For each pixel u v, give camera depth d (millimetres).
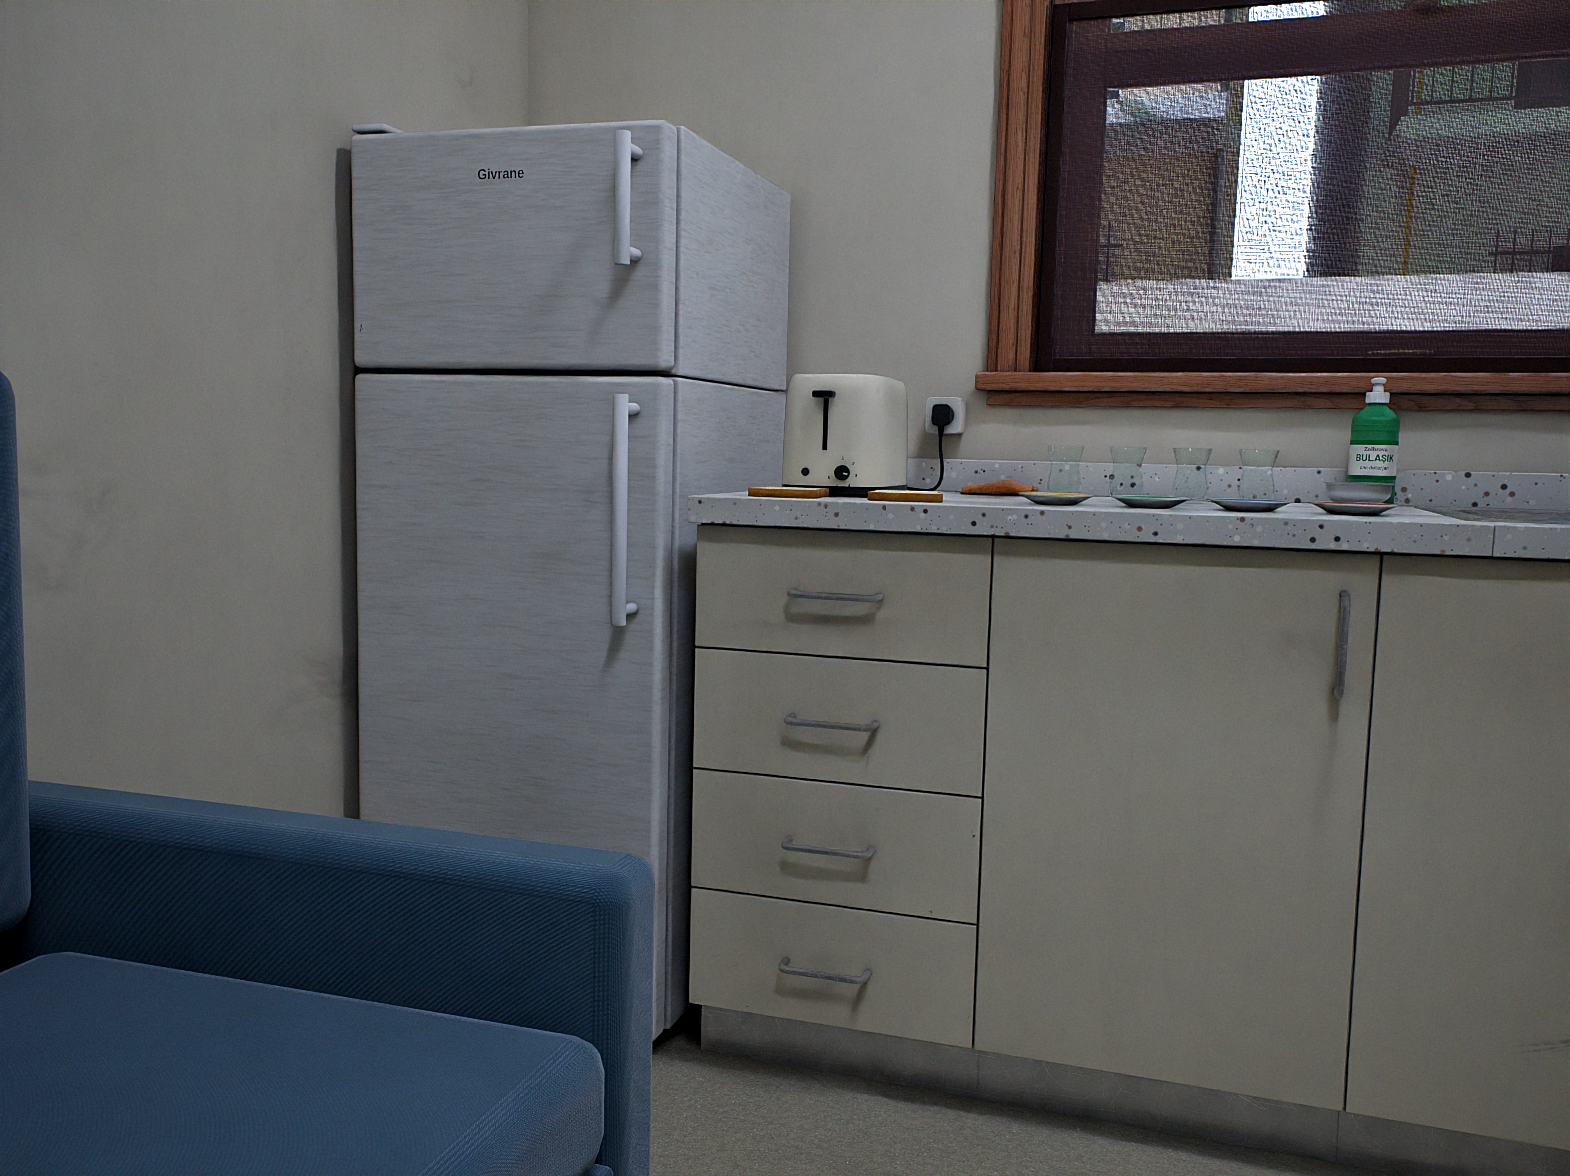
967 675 1894
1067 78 2414
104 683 1726
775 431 2479
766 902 2023
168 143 1780
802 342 2543
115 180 1700
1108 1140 1902
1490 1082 1735
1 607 1337
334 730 2184
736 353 2256
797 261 2531
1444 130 2239
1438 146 2243
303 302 2053
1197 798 1812
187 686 1865
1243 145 2335
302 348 2056
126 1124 1037
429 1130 1035
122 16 1699
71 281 1644
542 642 2067
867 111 2463
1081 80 2407
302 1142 1014
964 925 1931
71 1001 1257
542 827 2098
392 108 2243
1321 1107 1802
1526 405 2170
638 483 1992
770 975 2032
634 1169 1275
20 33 1561
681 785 2125
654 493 1985
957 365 2456
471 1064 1144
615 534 1945
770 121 2521
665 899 2088
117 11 1691
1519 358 2230
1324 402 2261
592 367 2000
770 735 1995
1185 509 1890
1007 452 2443
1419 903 1740
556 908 1232
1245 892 1805
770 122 2521
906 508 1867
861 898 1975
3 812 1355
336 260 2123
